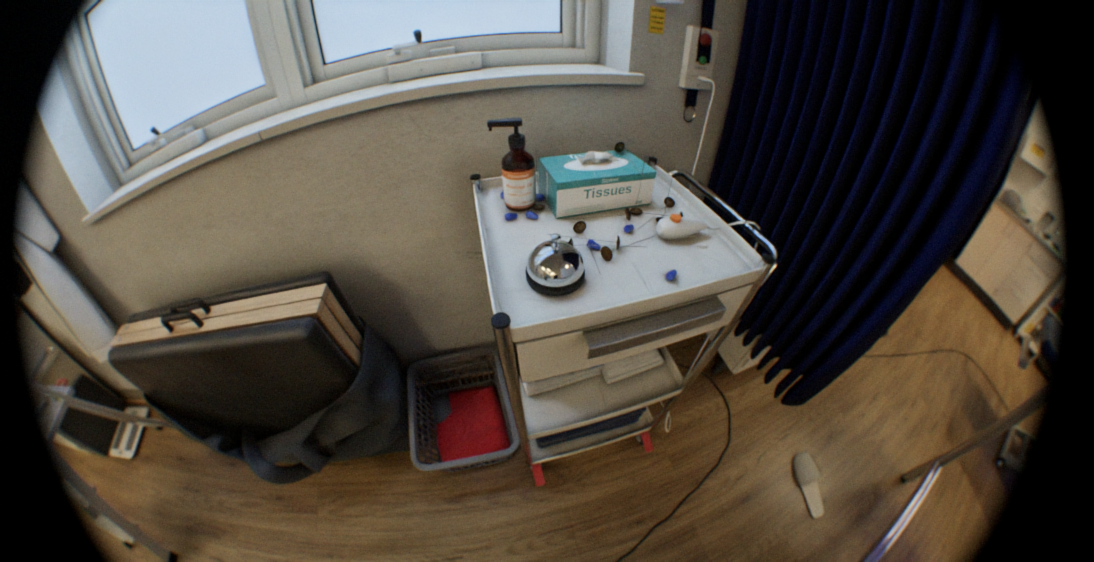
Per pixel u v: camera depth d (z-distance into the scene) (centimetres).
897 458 66.6
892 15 19.8
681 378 71.1
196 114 49.4
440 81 52.4
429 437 90.1
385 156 58.7
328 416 67.3
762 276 41.9
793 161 51.0
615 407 68.7
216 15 37.2
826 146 44.1
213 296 54.7
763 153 58.5
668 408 77.1
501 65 66.2
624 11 52.4
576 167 54.4
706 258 46.4
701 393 108.6
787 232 58.8
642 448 94.7
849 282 41.6
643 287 42.0
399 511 77.5
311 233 64.5
